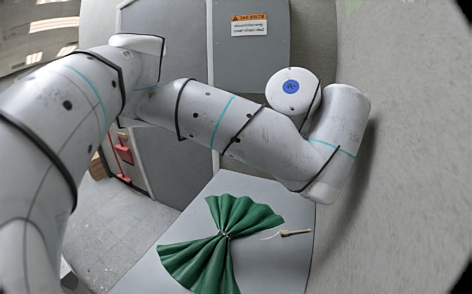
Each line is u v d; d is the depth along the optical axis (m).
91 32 1.036
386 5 0.105
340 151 0.209
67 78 0.074
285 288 0.282
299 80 0.245
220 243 0.394
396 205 0.119
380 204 0.157
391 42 0.135
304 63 0.597
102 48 0.136
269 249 0.405
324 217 0.408
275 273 0.329
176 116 0.237
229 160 0.994
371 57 0.221
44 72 0.059
